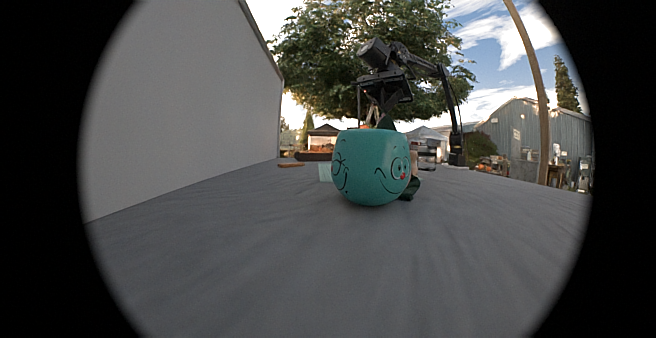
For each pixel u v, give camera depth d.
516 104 4.509
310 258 0.114
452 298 0.052
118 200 0.067
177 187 0.227
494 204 0.179
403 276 0.086
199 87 0.272
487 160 3.496
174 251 0.069
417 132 10.593
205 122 0.337
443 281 0.070
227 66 0.384
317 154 0.995
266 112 0.930
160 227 0.088
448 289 0.061
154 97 0.131
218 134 0.420
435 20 2.827
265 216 0.187
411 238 0.138
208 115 0.347
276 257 0.109
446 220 0.165
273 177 0.449
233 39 0.355
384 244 0.134
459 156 0.708
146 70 0.092
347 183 0.213
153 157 0.152
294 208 0.224
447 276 0.073
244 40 0.433
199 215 0.148
